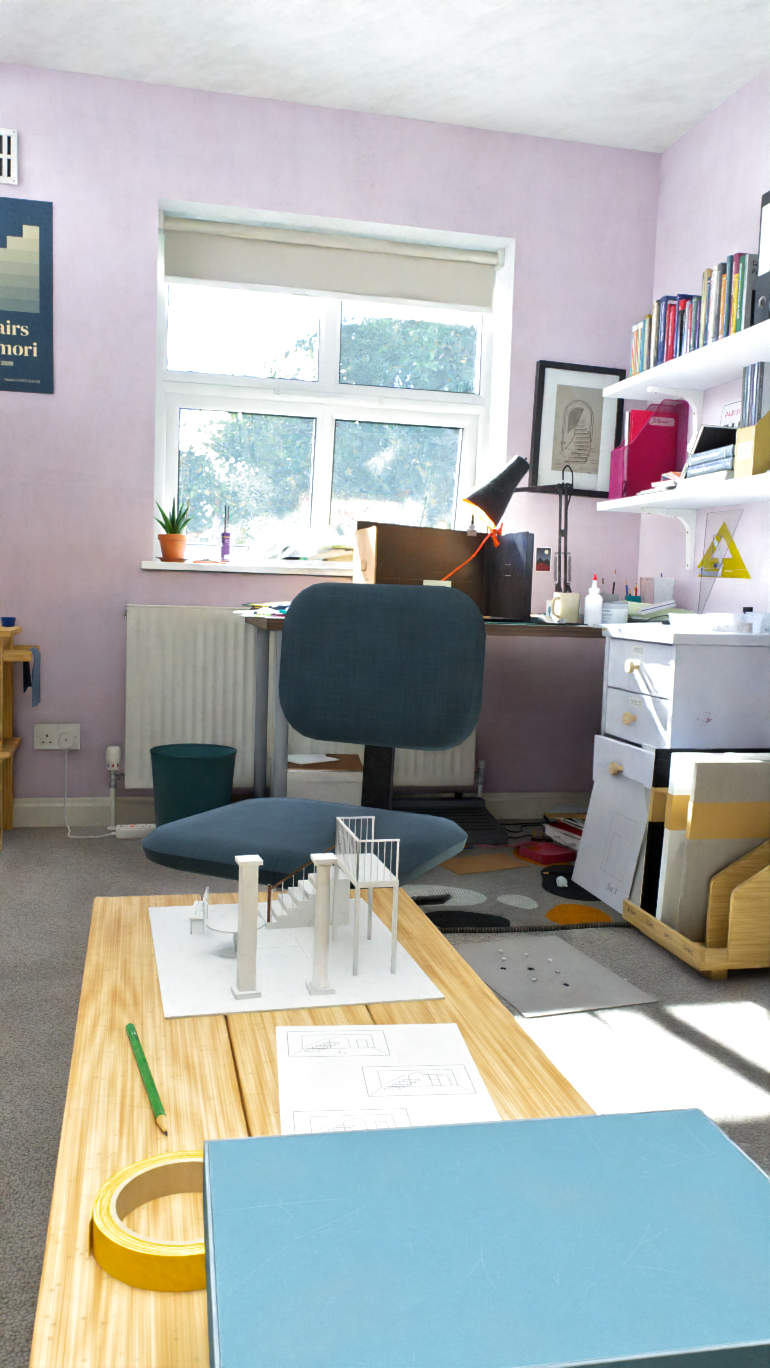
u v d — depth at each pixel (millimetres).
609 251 3753
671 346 3258
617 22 2917
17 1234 1314
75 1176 629
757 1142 1600
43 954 2299
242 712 3523
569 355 3756
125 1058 787
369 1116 710
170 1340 495
